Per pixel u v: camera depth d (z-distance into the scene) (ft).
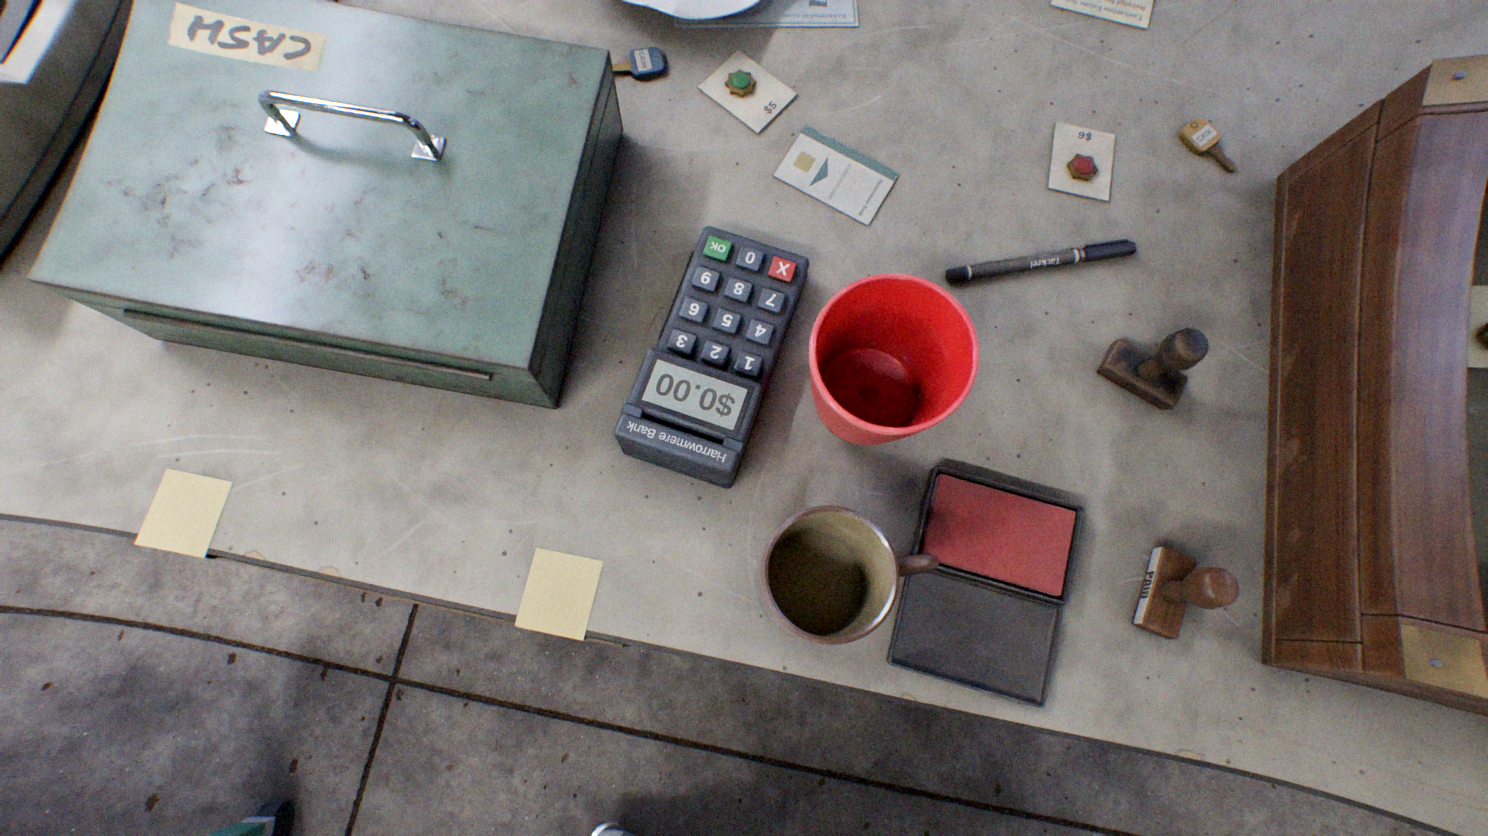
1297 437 1.779
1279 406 1.864
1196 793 3.991
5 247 1.862
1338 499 1.627
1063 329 1.932
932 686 1.720
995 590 1.752
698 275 1.806
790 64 2.084
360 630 4.033
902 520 1.804
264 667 3.972
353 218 1.608
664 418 1.656
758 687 4.037
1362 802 1.698
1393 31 2.156
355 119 1.663
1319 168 1.909
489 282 1.586
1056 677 1.734
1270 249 2.007
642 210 1.967
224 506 1.756
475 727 3.943
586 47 1.726
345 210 1.612
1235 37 2.154
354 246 1.594
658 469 1.812
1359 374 1.644
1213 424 1.888
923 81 2.087
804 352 1.893
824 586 1.743
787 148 2.023
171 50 1.681
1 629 3.987
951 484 1.781
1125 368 1.850
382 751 3.899
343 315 1.558
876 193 1.994
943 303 1.613
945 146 2.042
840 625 1.724
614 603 1.737
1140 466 1.856
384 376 1.797
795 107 2.053
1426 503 1.509
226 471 1.774
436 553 1.749
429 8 2.087
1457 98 1.710
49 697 3.917
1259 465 1.867
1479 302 1.917
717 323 1.780
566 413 1.835
